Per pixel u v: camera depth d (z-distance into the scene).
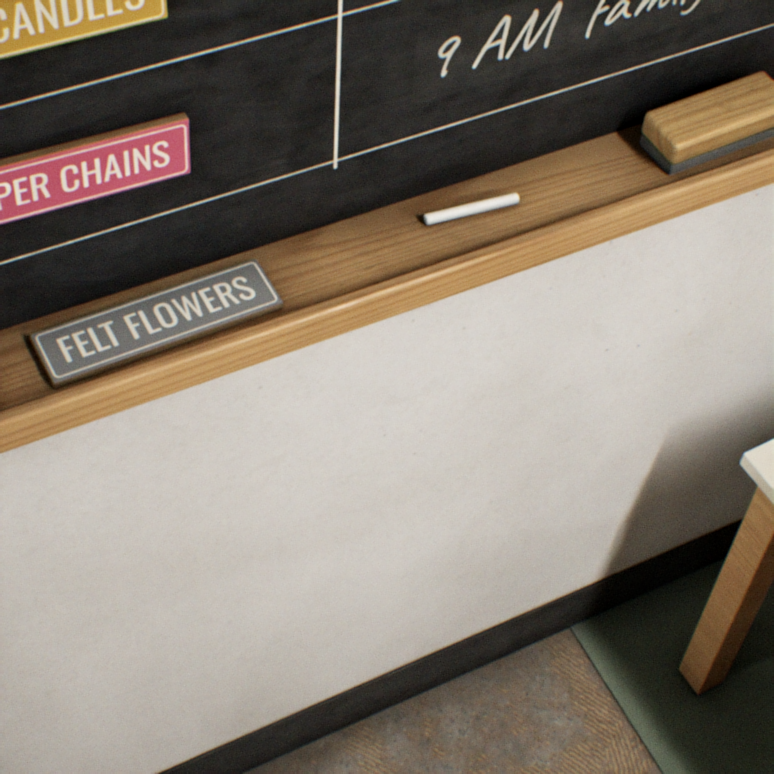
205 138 1.049
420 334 1.386
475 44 1.106
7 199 0.995
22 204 1.004
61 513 1.331
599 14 1.146
